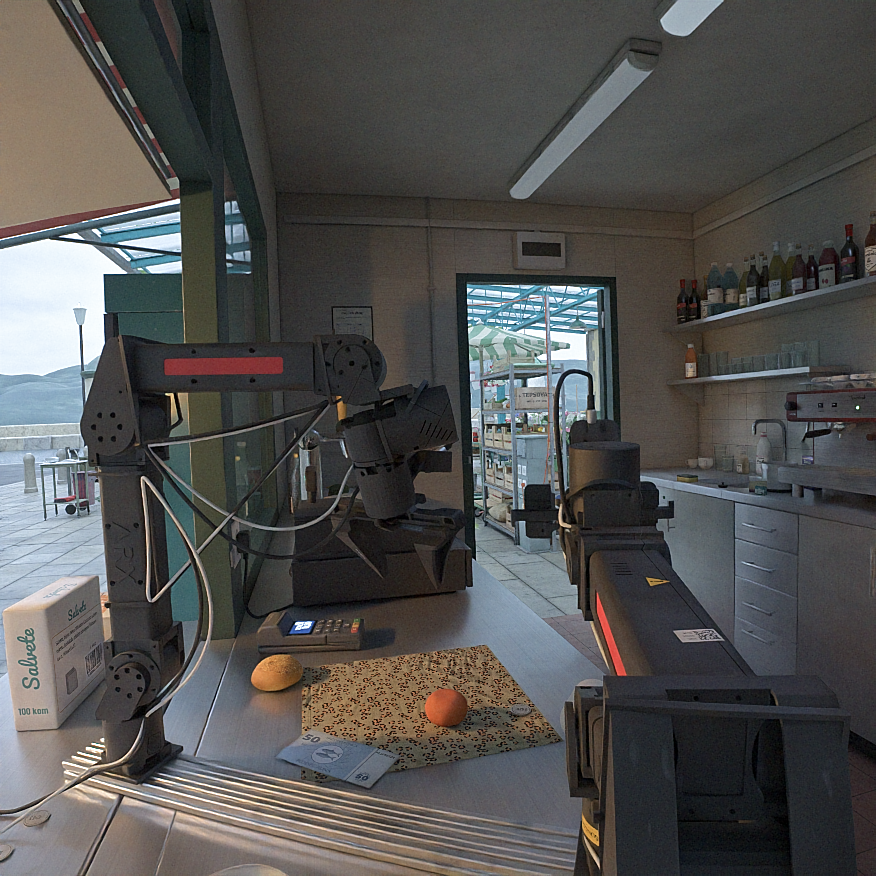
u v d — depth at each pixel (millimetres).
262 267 2217
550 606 3750
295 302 3096
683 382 3408
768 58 1944
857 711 1928
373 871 478
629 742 207
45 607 711
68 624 760
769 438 3066
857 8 1662
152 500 571
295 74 1987
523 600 3893
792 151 2704
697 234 3539
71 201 901
